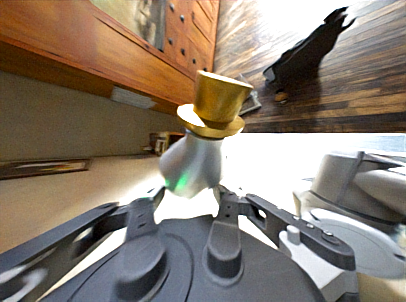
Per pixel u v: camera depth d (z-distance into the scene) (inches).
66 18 25.54
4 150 33.26
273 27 44.92
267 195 14.89
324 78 34.38
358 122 29.70
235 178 18.45
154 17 45.11
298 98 38.83
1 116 32.24
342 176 5.75
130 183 23.76
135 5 51.32
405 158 4.47
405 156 4.10
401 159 4.52
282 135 13.78
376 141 9.10
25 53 23.69
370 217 5.02
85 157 46.29
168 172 2.60
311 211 6.55
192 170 2.37
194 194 3.30
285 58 27.51
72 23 26.25
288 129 40.73
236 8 57.59
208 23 58.51
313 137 11.80
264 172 15.22
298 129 38.67
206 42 59.32
